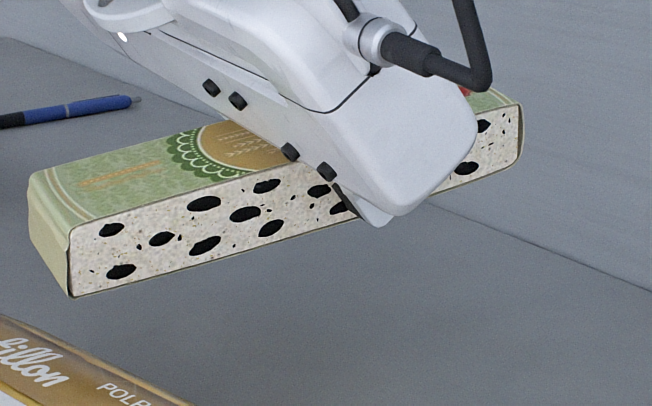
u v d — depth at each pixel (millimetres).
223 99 381
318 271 554
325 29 297
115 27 356
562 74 552
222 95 378
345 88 302
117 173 398
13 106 864
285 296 526
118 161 407
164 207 382
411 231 605
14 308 516
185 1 325
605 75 531
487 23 587
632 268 540
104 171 401
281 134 356
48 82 938
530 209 588
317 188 407
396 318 503
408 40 274
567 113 555
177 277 548
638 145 523
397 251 578
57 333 491
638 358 464
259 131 376
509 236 597
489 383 446
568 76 549
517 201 595
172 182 390
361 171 318
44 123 816
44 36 1064
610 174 540
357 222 618
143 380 373
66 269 374
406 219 622
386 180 317
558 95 557
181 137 420
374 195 326
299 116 324
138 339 485
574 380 447
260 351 474
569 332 488
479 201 619
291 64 296
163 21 348
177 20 345
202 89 394
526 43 568
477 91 256
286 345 479
